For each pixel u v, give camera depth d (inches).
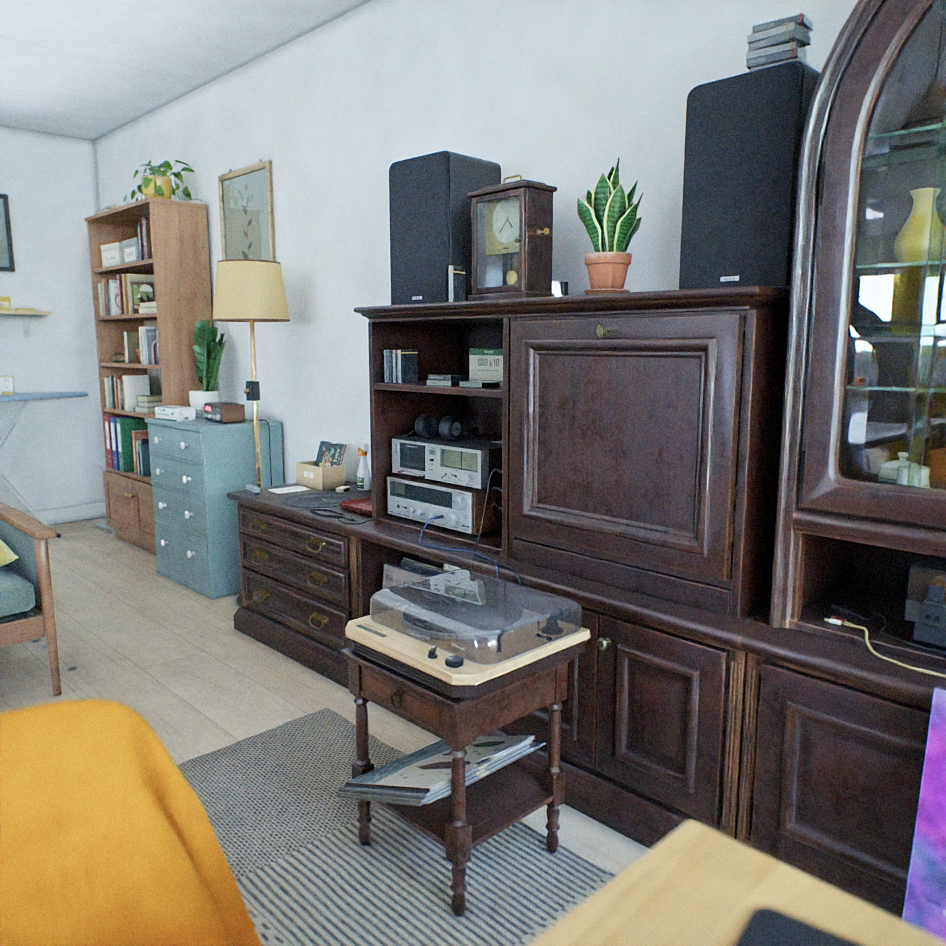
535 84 99.69
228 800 81.85
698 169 70.92
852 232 59.37
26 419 200.59
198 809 36.65
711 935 23.32
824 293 61.01
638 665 74.18
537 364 81.60
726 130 68.65
